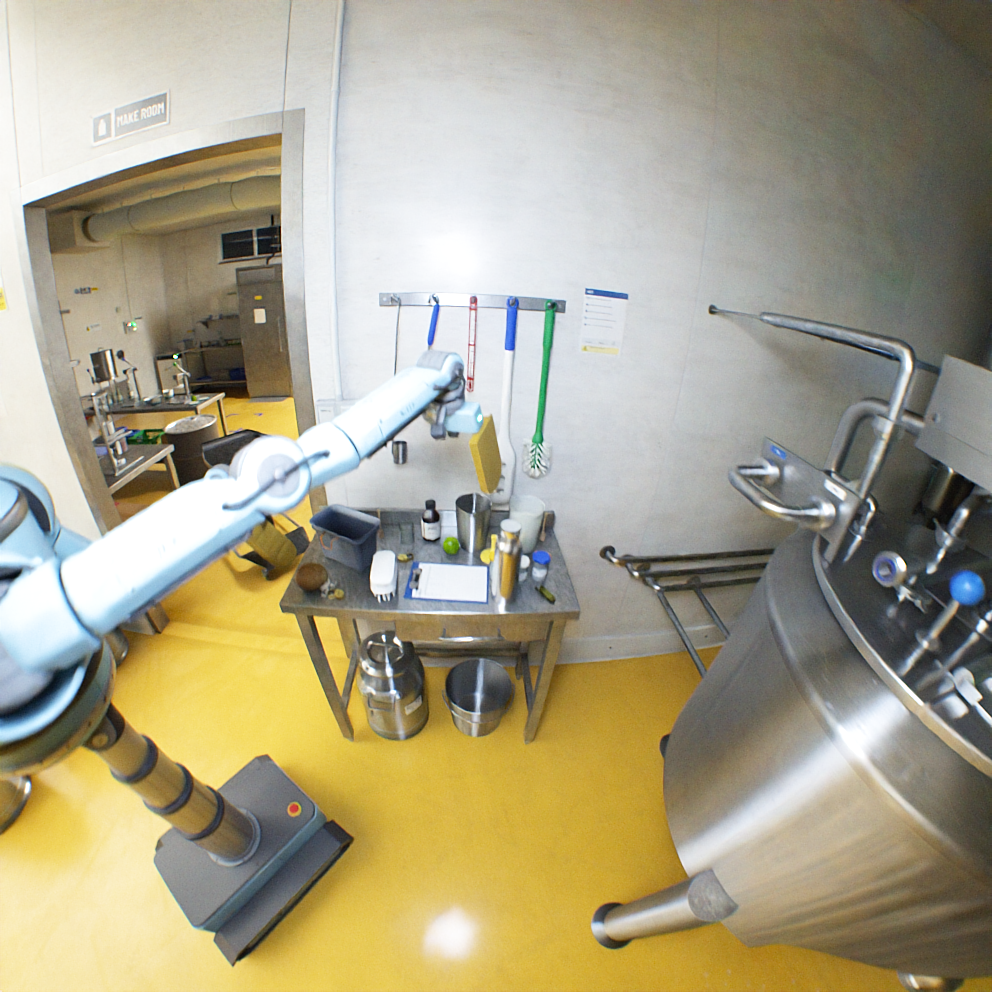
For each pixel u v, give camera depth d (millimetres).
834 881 294
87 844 735
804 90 760
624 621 1786
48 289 951
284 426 4800
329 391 1207
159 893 698
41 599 241
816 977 519
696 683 1715
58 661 251
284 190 906
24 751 281
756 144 872
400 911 840
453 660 1815
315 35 690
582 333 1165
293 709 1504
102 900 607
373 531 1104
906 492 1580
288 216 944
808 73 728
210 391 6519
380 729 1402
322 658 1130
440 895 901
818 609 509
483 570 1166
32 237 820
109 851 748
